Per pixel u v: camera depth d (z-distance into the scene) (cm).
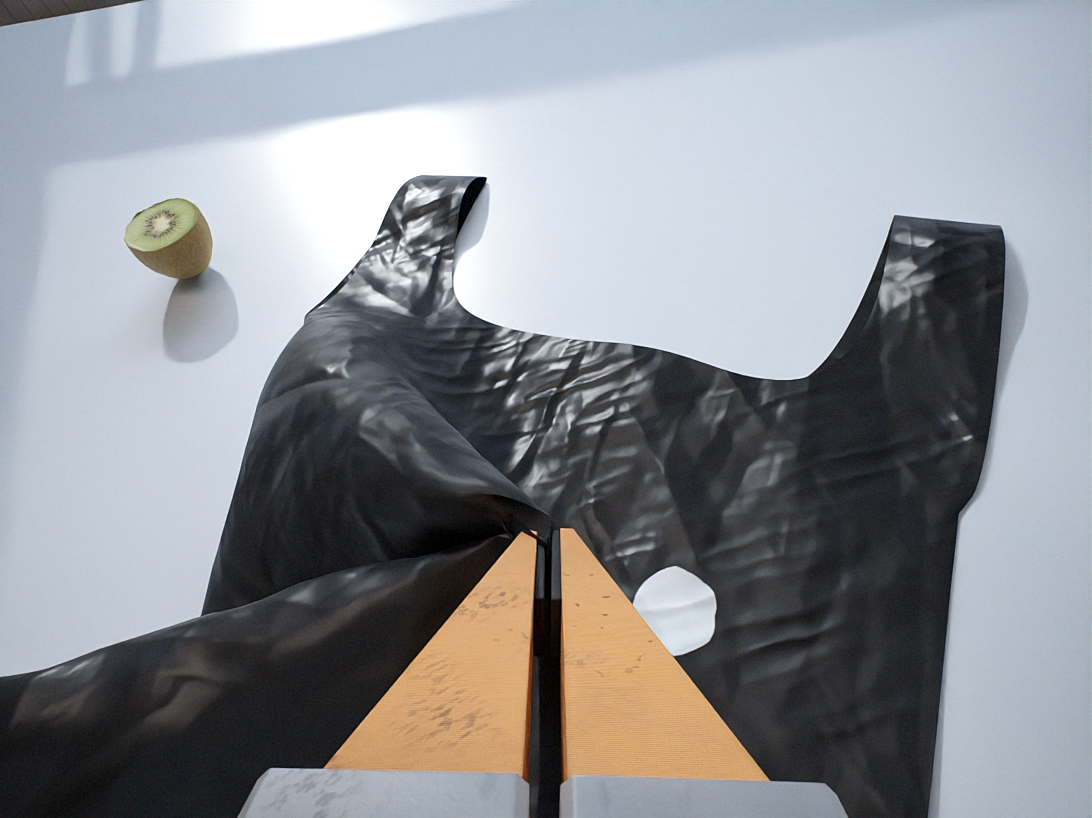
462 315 34.4
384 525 18.9
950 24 42.8
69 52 64.7
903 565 23.5
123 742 16.1
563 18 52.3
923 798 19.6
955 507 24.5
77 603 28.6
